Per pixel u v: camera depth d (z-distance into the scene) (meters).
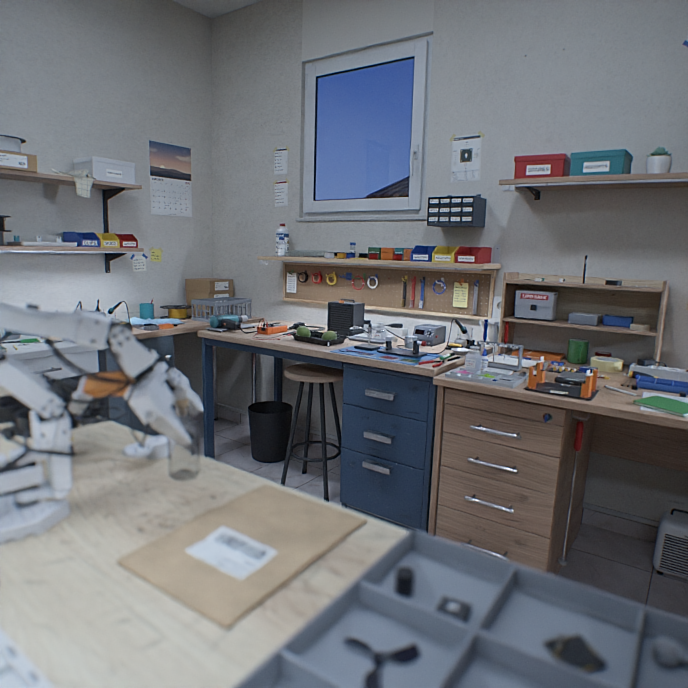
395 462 2.086
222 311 3.252
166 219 3.127
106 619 0.400
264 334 2.579
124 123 2.822
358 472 2.197
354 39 2.633
